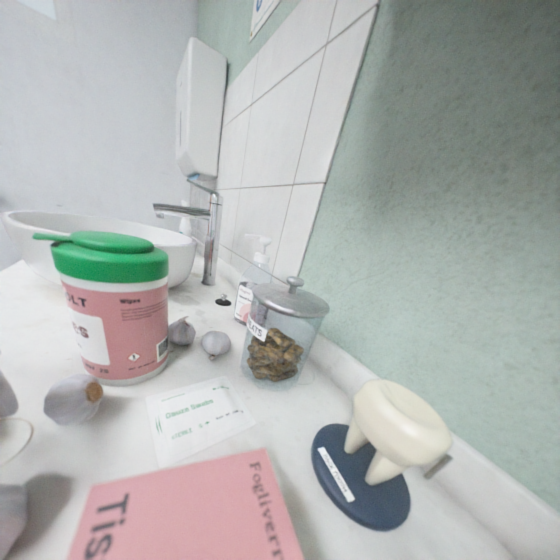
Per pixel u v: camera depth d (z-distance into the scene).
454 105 0.213
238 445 0.226
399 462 0.163
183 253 0.493
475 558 0.179
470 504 0.209
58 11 0.823
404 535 0.184
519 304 0.183
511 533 0.185
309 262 0.412
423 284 0.246
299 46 0.391
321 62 0.349
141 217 1.253
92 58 0.896
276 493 0.133
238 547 0.108
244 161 0.618
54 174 1.013
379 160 0.282
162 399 0.250
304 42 0.380
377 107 0.280
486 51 0.192
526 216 0.177
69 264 0.185
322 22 0.342
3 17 0.766
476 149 0.201
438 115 0.225
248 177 0.601
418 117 0.240
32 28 0.802
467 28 0.202
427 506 0.209
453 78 0.212
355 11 0.292
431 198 0.234
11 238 0.381
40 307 0.383
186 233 1.001
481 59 0.195
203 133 0.737
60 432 0.202
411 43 0.242
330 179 0.355
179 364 0.321
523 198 0.178
